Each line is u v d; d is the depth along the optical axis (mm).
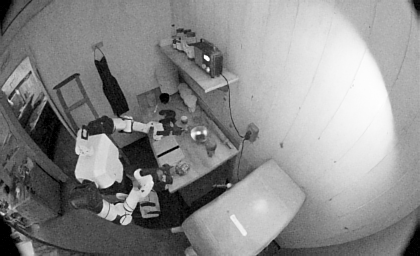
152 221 1278
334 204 458
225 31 755
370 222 235
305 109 516
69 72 968
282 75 562
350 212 362
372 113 250
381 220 173
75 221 1102
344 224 391
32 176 713
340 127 386
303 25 374
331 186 470
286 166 733
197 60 872
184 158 1097
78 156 484
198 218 541
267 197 591
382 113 212
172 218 1295
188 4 954
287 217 510
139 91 1714
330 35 304
